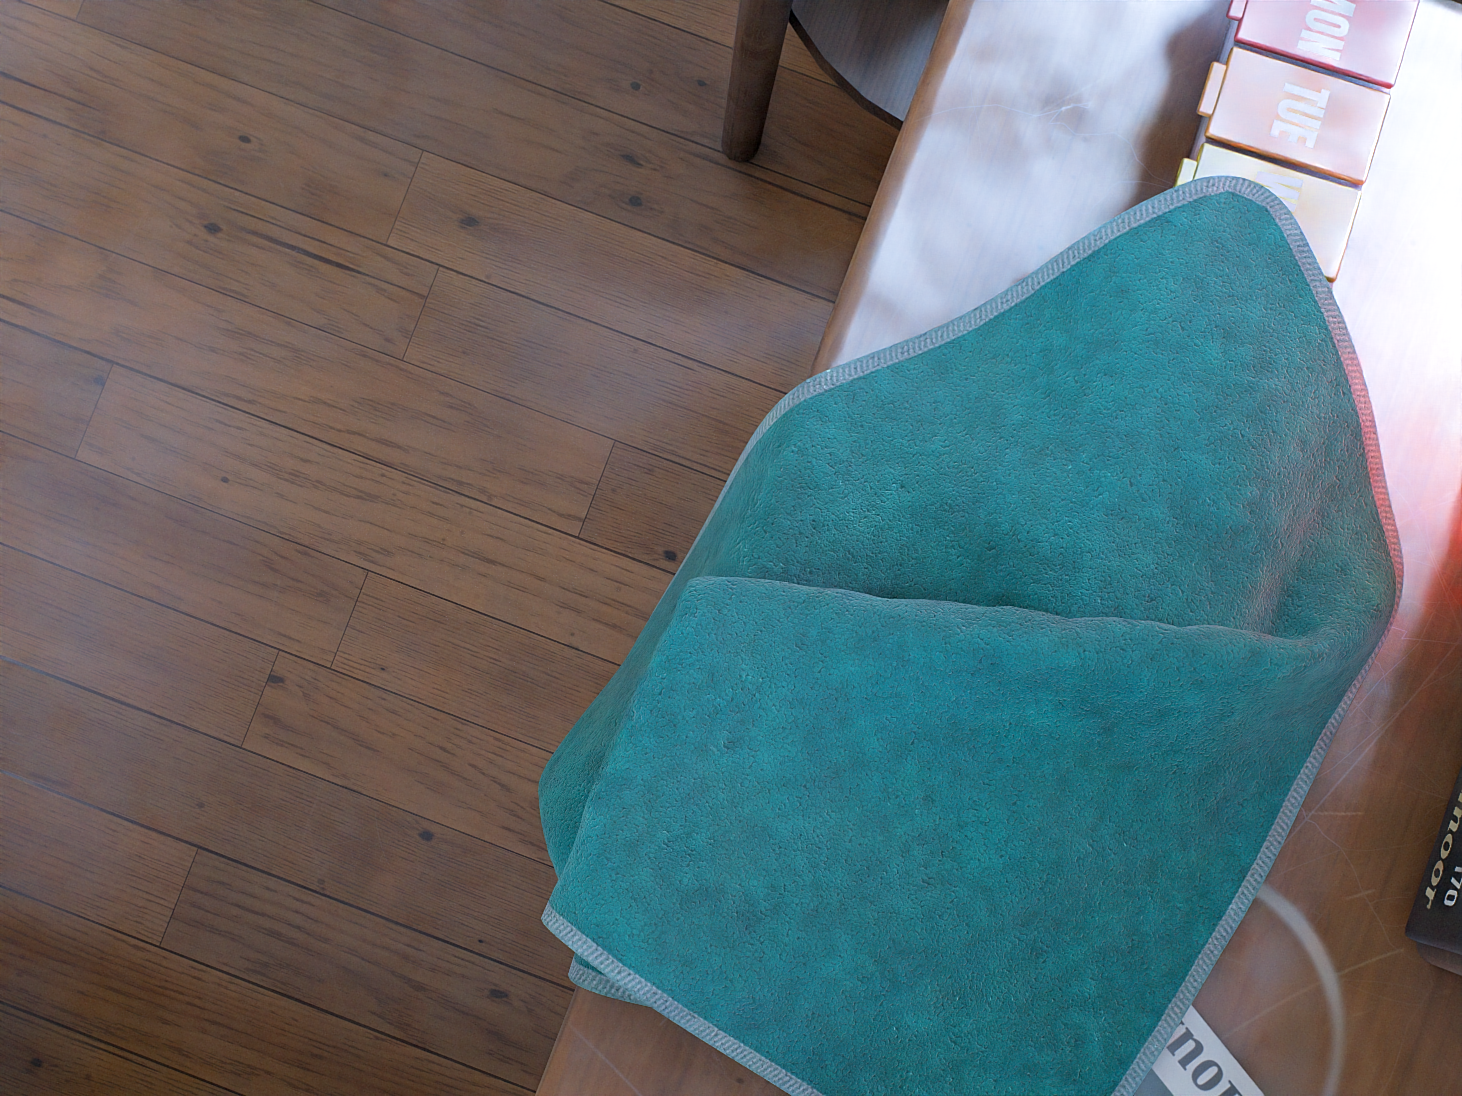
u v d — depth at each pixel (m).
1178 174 0.545
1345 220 0.543
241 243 1.201
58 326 1.197
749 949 0.532
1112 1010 0.546
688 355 1.194
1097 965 0.546
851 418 0.561
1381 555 0.549
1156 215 0.542
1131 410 0.535
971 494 0.546
